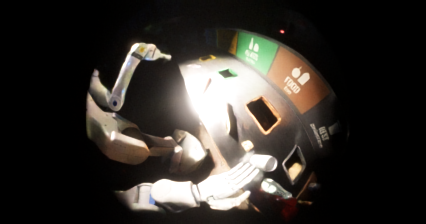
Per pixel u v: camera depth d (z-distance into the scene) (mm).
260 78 522
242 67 590
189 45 4113
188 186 125
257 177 247
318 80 141
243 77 521
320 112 181
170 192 92
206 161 1086
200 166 1048
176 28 1825
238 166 208
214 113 393
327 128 137
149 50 210
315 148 227
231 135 342
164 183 113
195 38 3451
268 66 411
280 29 597
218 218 533
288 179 207
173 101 1631
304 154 249
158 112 1515
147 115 1492
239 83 490
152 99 1724
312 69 148
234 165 282
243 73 545
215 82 497
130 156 164
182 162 757
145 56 215
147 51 205
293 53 199
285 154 276
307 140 284
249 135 338
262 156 213
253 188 223
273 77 427
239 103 417
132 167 846
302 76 227
